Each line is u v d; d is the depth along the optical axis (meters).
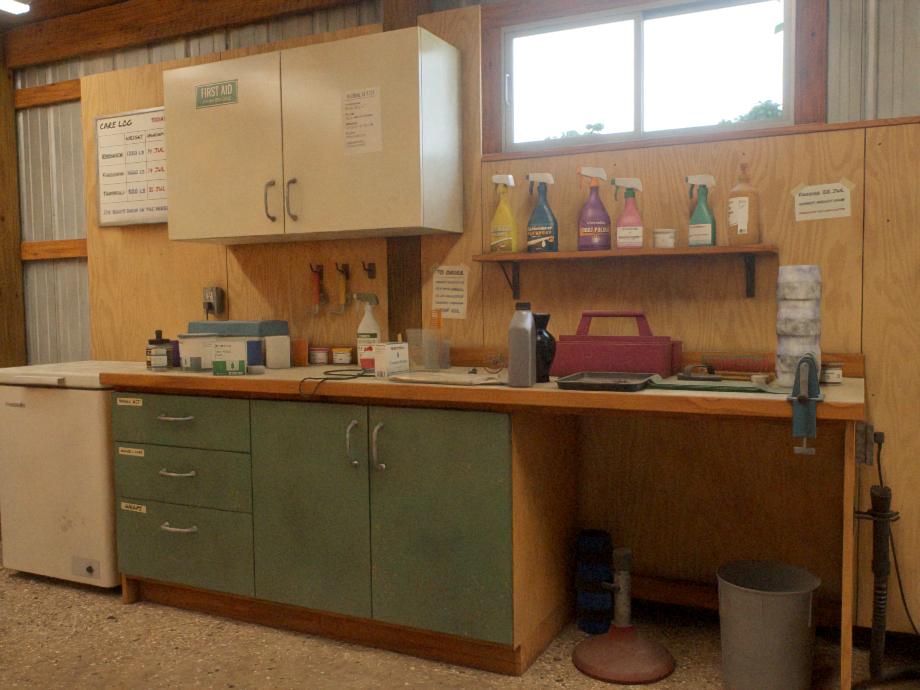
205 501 2.797
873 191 2.402
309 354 3.230
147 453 2.900
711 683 2.356
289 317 3.339
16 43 4.083
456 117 2.910
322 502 2.586
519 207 2.880
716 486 2.647
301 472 2.614
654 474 2.732
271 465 2.664
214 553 2.793
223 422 2.741
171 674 2.455
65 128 4.081
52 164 4.152
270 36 3.530
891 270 2.394
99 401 3.034
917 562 2.412
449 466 2.383
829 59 2.592
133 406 2.916
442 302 3.033
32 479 3.218
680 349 2.598
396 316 3.121
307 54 2.843
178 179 3.130
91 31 3.857
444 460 2.389
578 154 2.777
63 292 4.161
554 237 2.732
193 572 2.840
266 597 2.707
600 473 2.812
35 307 4.258
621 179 2.576
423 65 2.687
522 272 2.890
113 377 2.908
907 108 2.507
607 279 2.760
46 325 4.230
